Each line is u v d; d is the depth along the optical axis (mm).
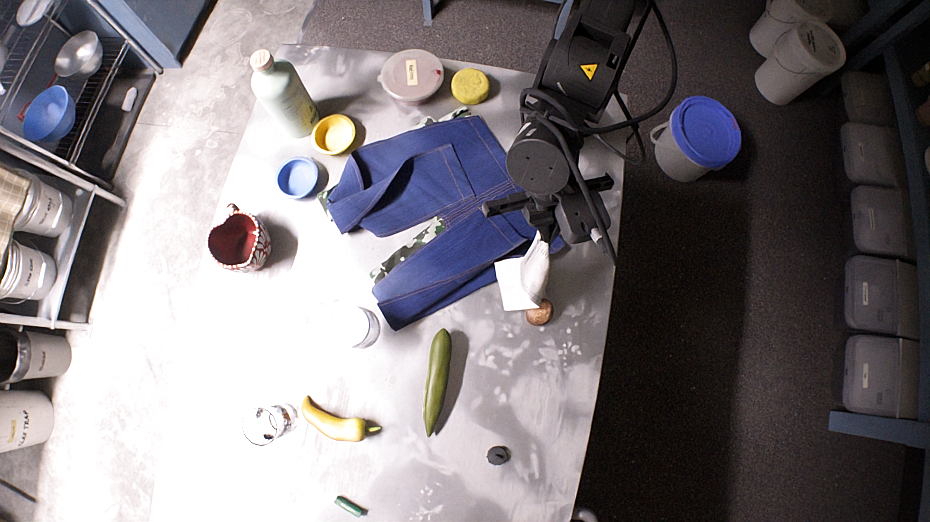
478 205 731
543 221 494
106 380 1547
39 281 1329
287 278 717
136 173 1755
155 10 1560
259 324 701
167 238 1681
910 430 1065
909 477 1342
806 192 1682
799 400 1482
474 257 706
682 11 1908
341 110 785
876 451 1412
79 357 1569
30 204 1243
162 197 1723
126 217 1708
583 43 351
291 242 731
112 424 1506
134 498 1438
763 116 1770
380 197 706
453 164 747
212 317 704
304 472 646
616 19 361
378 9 1915
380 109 783
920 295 1161
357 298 708
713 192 1685
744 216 1660
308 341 694
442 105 783
